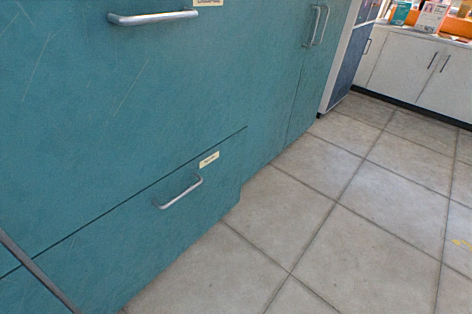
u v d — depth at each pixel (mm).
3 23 239
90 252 473
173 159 543
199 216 762
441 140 1662
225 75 551
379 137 1625
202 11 423
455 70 1657
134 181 480
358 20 1351
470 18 3176
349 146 1512
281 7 699
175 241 715
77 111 336
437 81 1751
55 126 323
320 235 994
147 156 478
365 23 1487
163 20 337
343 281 854
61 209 384
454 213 1145
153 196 546
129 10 329
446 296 837
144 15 318
